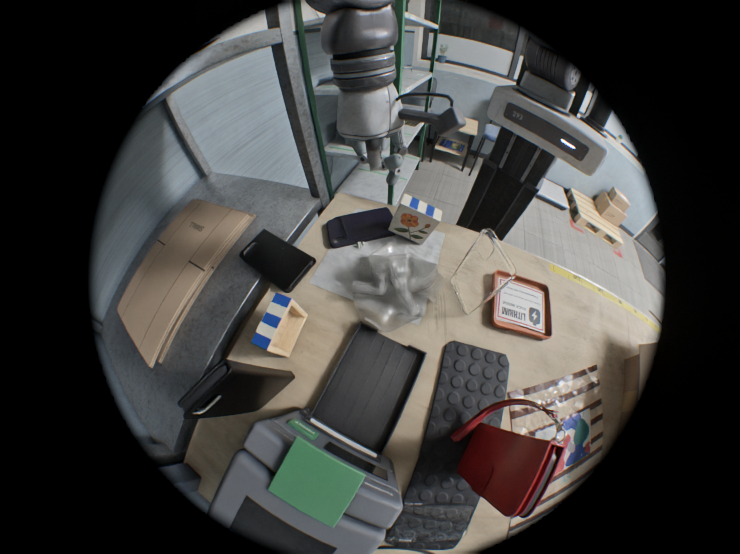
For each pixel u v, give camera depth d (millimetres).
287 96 279
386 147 1208
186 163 518
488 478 154
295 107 296
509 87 293
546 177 1942
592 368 278
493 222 713
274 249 399
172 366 291
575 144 242
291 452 139
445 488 212
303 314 330
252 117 687
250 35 137
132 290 341
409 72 1116
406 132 1347
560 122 236
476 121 1778
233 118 607
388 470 192
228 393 170
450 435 252
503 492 121
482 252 412
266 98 694
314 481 127
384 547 160
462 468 213
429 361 311
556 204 1751
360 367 304
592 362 285
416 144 2280
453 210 1700
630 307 333
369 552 91
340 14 79
